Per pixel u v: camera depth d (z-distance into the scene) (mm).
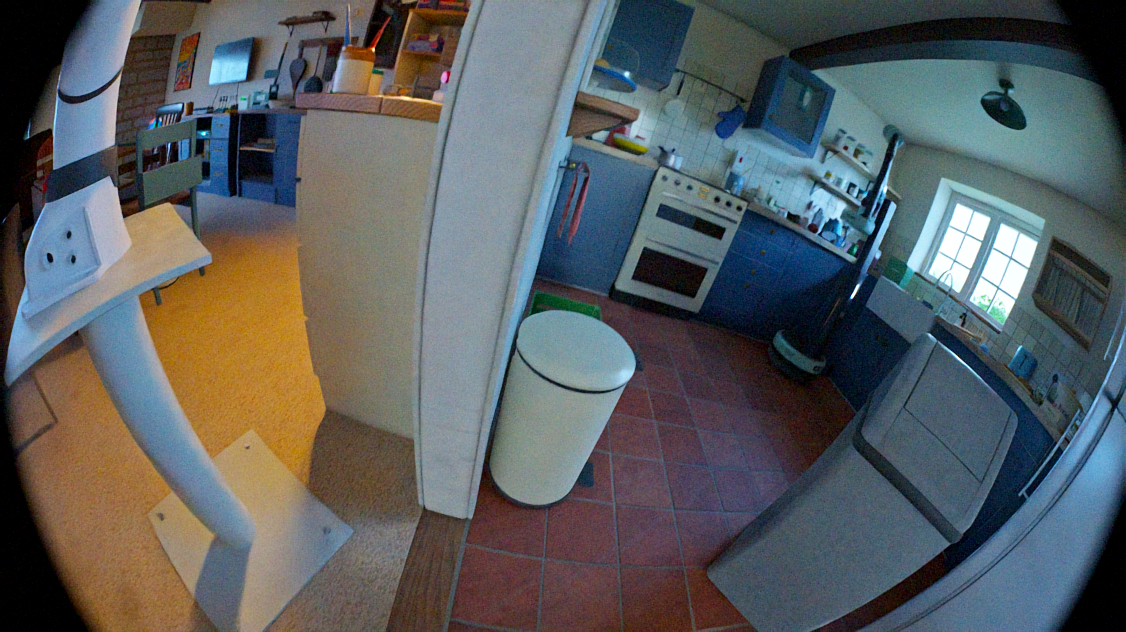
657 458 1158
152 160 698
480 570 666
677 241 1962
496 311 473
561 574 713
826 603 472
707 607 682
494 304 466
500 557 712
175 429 279
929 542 320
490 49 307
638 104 2091
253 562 416
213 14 1175
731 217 1875
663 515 947
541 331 709
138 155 472
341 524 616
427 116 509
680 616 654
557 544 787
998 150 873
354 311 715
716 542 884
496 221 409
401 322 728
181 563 278
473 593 609
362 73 489
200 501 320
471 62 314
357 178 567
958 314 1445
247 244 1472
